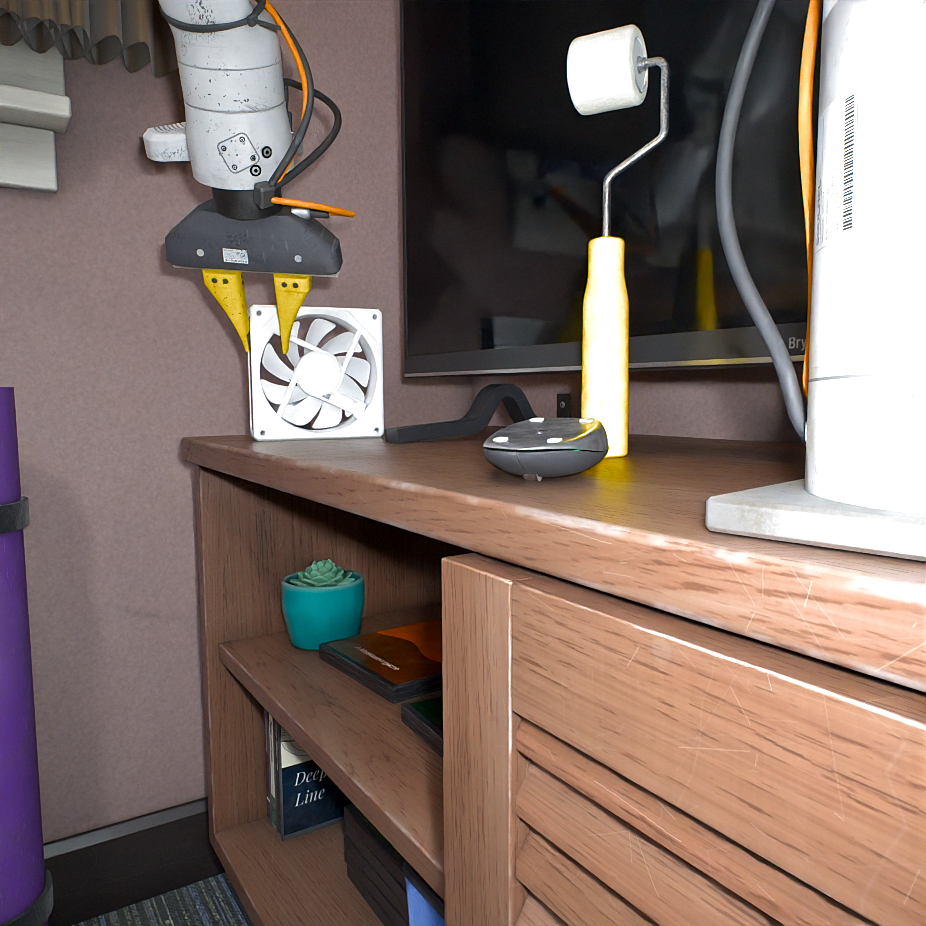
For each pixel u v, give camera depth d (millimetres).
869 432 205
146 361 870
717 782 205
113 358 851
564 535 265
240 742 791
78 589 850
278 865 729
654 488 337
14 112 742
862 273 205
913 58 190
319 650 742
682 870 230
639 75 469
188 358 895
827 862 179
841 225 212
